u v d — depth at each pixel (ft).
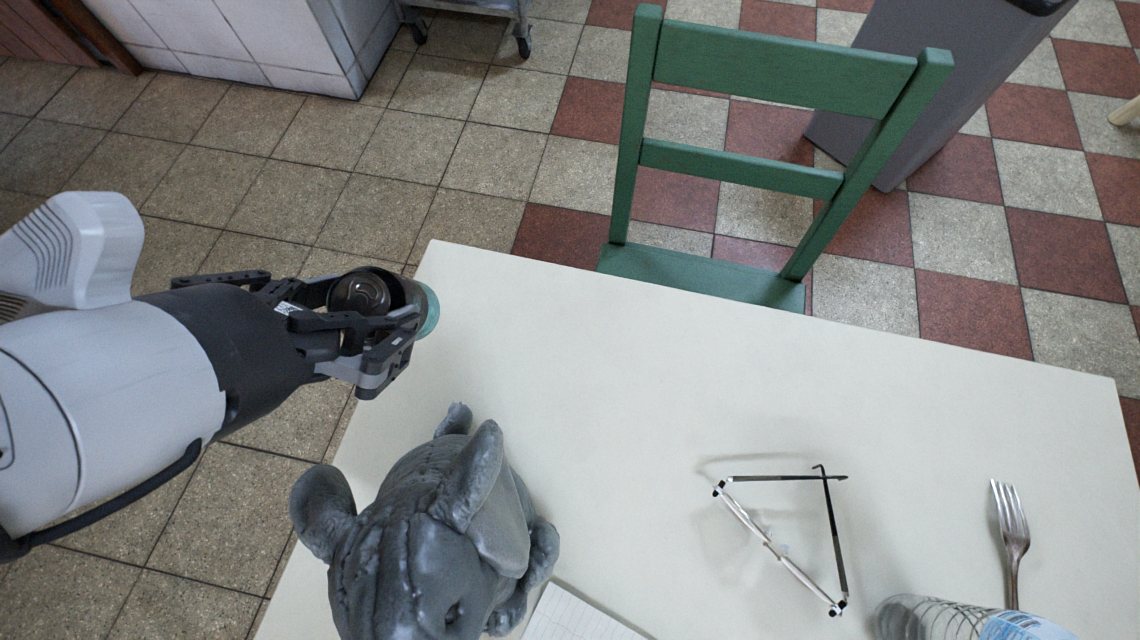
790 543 1.518
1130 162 5.350
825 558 1.501
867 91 2.007
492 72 5.938
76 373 0.538
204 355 0.664
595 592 1.462
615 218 2.958
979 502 1.570
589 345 1.798
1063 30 6.279
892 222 5.007
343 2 5.165
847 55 1.914
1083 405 1.705
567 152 5.400
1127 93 5.800
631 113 2.326
